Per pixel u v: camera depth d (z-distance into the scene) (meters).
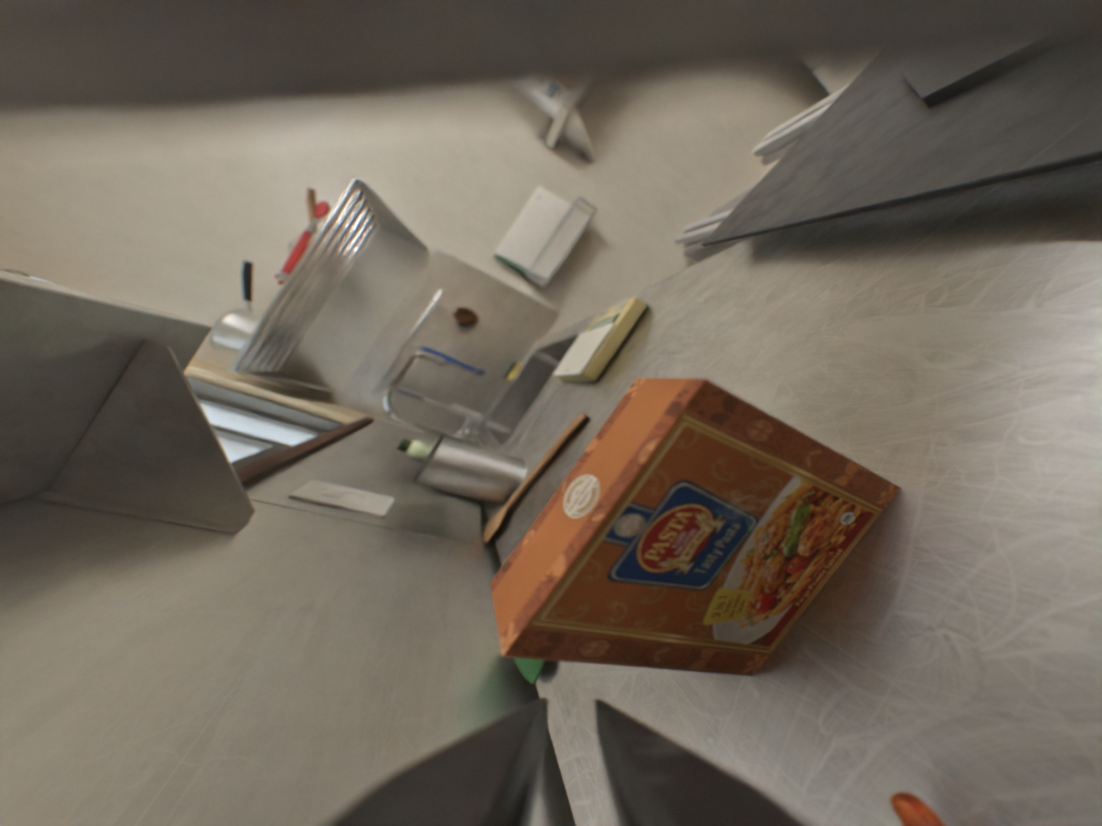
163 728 0.151
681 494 0.100
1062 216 0.140
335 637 0.230
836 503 0.124
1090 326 0.116
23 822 0.114
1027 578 0.099
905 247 0.192
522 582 0.110
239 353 0.761
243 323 0.785
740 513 0.110
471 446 0.490
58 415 0.229
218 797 0.136
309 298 0.874
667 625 0.114
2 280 0.164
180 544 0.258
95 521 0.249
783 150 0.375
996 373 0.130
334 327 0.999
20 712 0.138
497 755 0.060
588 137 1.087
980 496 0.115
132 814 0.124
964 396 0.134
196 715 0.160
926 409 0.142
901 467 0.138
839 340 0.194
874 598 0.123
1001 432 0.120
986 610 0.101
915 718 0.101
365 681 0.208
